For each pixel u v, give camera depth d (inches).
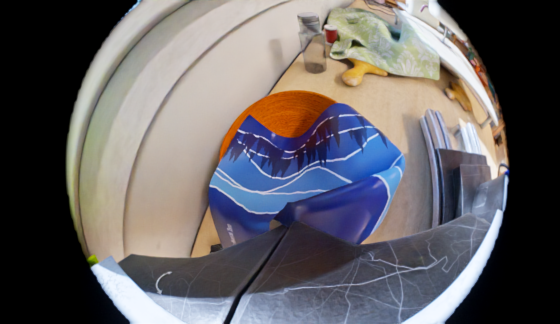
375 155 3.28
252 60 6.25
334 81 7.30
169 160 4.58
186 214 6.22
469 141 3.55
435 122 4.08
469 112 4.18
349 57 6.96
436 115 4.26
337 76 7.37
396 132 5.79
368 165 3.37
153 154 3.78
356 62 6.82
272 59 7.51
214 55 4.28
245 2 3.06
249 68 6.40
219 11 2.64
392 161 3.08
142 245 3.50
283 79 8.07
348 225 2.79
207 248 6.18
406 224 4.60
